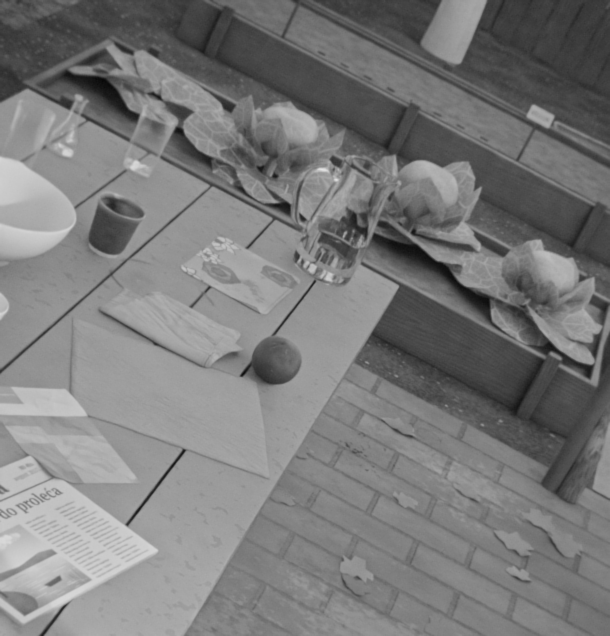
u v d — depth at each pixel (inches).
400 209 215.23
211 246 125.15
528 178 265.05
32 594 81.38
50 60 237.84
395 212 215.56
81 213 120.54
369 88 265.94
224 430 103.04
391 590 159.05
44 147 128.13
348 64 275.90
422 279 209.63
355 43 287.69
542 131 292.52
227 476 98.85
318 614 150.50
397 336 205.34
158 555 89.14
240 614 145.42
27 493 88.26
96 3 268.15
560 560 178.31
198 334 111.63
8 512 86.13
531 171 264.88
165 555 89.42
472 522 177.00
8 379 97.43
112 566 86.10
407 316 204.20
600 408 186.44
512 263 210.32
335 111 268.41
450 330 203.57
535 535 180.60
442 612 159.65
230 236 128.40
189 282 118.55
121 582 85.75
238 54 268.82
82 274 112.60
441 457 186.44
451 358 204.73
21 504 87.21
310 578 154.84
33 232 104.67
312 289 126.66
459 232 223.57
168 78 225.20
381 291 132.05
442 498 178.59
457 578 166.09
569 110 340.25
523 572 172.60
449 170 221.97
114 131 204.66
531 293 210.05
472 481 184.82
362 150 262.81
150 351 107.44
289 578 153.36
